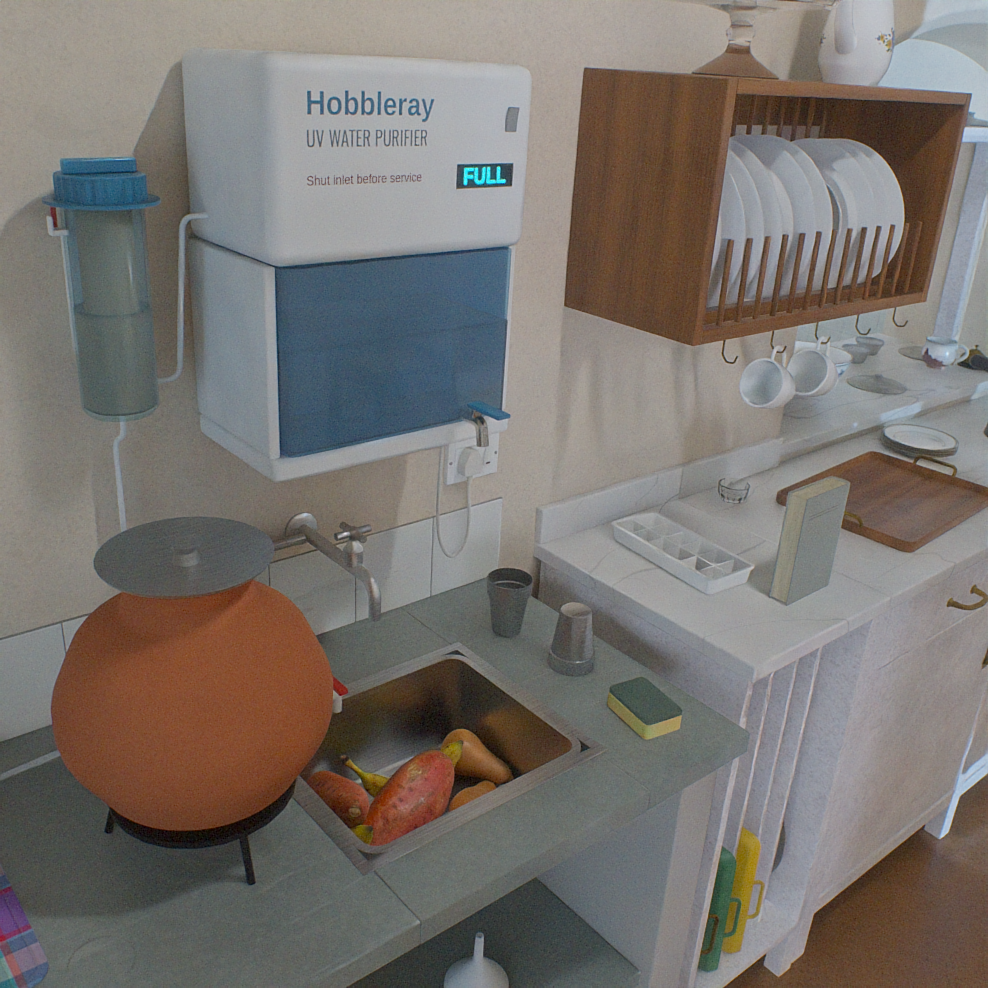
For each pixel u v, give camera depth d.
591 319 1.732
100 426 1.242
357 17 1.268
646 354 1.857
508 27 1.417
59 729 1.010
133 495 1.303
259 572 1.008
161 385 1.274
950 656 2.073
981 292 3.003
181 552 1.020
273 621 1.057
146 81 1.134
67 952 1.006
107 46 1.095
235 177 1.092
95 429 1.239
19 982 0.967
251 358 1.157
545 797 1.263
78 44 1.076
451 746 1.472
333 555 1.410
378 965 1.049
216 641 1.002
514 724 1.466
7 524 1.210
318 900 1.089
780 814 1.909
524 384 1.684
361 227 1.122
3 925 1.028
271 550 1.054
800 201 1.569
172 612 0.989
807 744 1.906
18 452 1.188
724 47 1.707
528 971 1.583
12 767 1.255
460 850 1.170
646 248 1.509
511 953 1.614
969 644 2.122
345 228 1.109
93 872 1.105
